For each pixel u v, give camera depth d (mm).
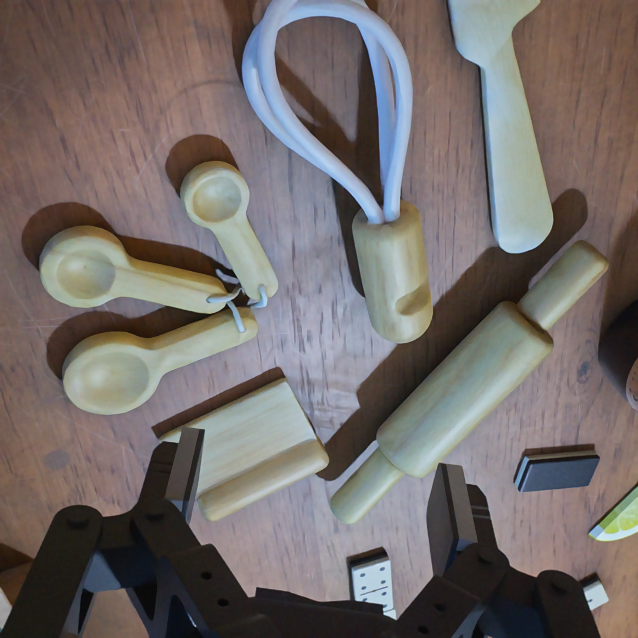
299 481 528
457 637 227
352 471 536
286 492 530
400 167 398
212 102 384
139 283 409
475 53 397
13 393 439
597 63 427
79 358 424
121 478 488
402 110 381
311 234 435
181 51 369
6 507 477
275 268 440
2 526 484
